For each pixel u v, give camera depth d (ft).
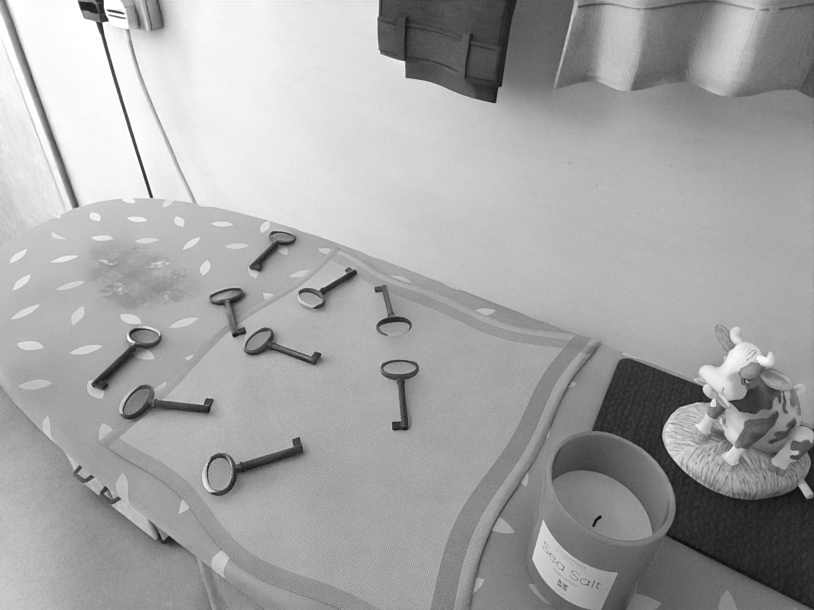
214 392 1.568
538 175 2.141
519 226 2.296
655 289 2.112
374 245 2.800
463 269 2.567
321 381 1.606
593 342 1.740
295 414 1.512
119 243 2.145
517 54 1.960
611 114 1.890
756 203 1.786
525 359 1.681
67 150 3.988
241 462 1.363
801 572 1.185
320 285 1.950
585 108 1.926
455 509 1.300
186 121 3.116
